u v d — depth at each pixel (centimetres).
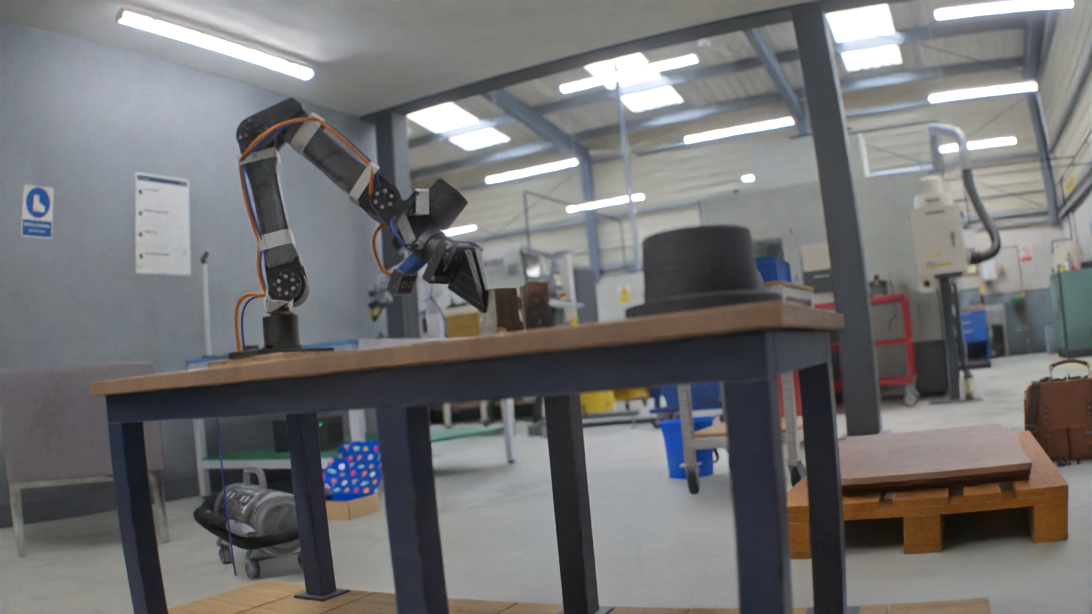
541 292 127.6
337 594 170.8
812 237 720.2
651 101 1539.2
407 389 102.2
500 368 96.5
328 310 575.5
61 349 377.4
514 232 1784.1
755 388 83.8
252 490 249.4
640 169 1669.4
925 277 620.9
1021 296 1336.5
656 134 1652.1
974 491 192.0
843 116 474.6
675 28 509.0
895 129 1442.0
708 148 1605.7
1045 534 179.5
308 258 561.7
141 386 123.2
